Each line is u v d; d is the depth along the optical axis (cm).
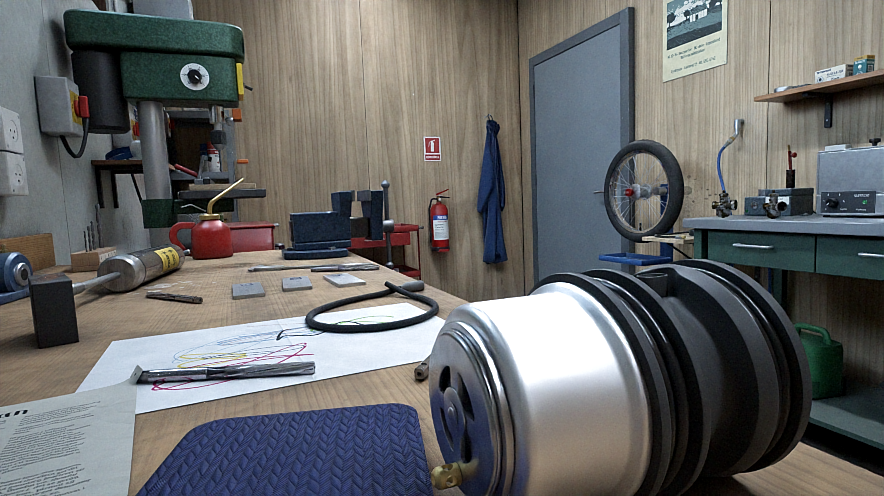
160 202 154.9
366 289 69.9
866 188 167.7
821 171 180.4
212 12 349.0
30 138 119.1
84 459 24.4
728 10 250.8
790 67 224.8
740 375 17.7
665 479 16.7
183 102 157.0
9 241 99.2
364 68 390.5
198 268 103.4
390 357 38.6
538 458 14.5
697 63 269.3
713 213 267.6
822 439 200.3
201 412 29.8
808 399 17.7
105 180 180.7
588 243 360.5
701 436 15.9
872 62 186.9
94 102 145.2
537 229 423.0
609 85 327.9
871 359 203.8
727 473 18.9
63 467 23.7
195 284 81.3
